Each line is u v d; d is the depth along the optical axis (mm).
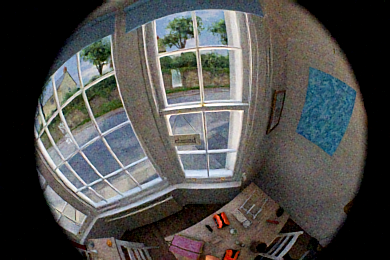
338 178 293
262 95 530
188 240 562
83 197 507
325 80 284
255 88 511
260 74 448
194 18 313
